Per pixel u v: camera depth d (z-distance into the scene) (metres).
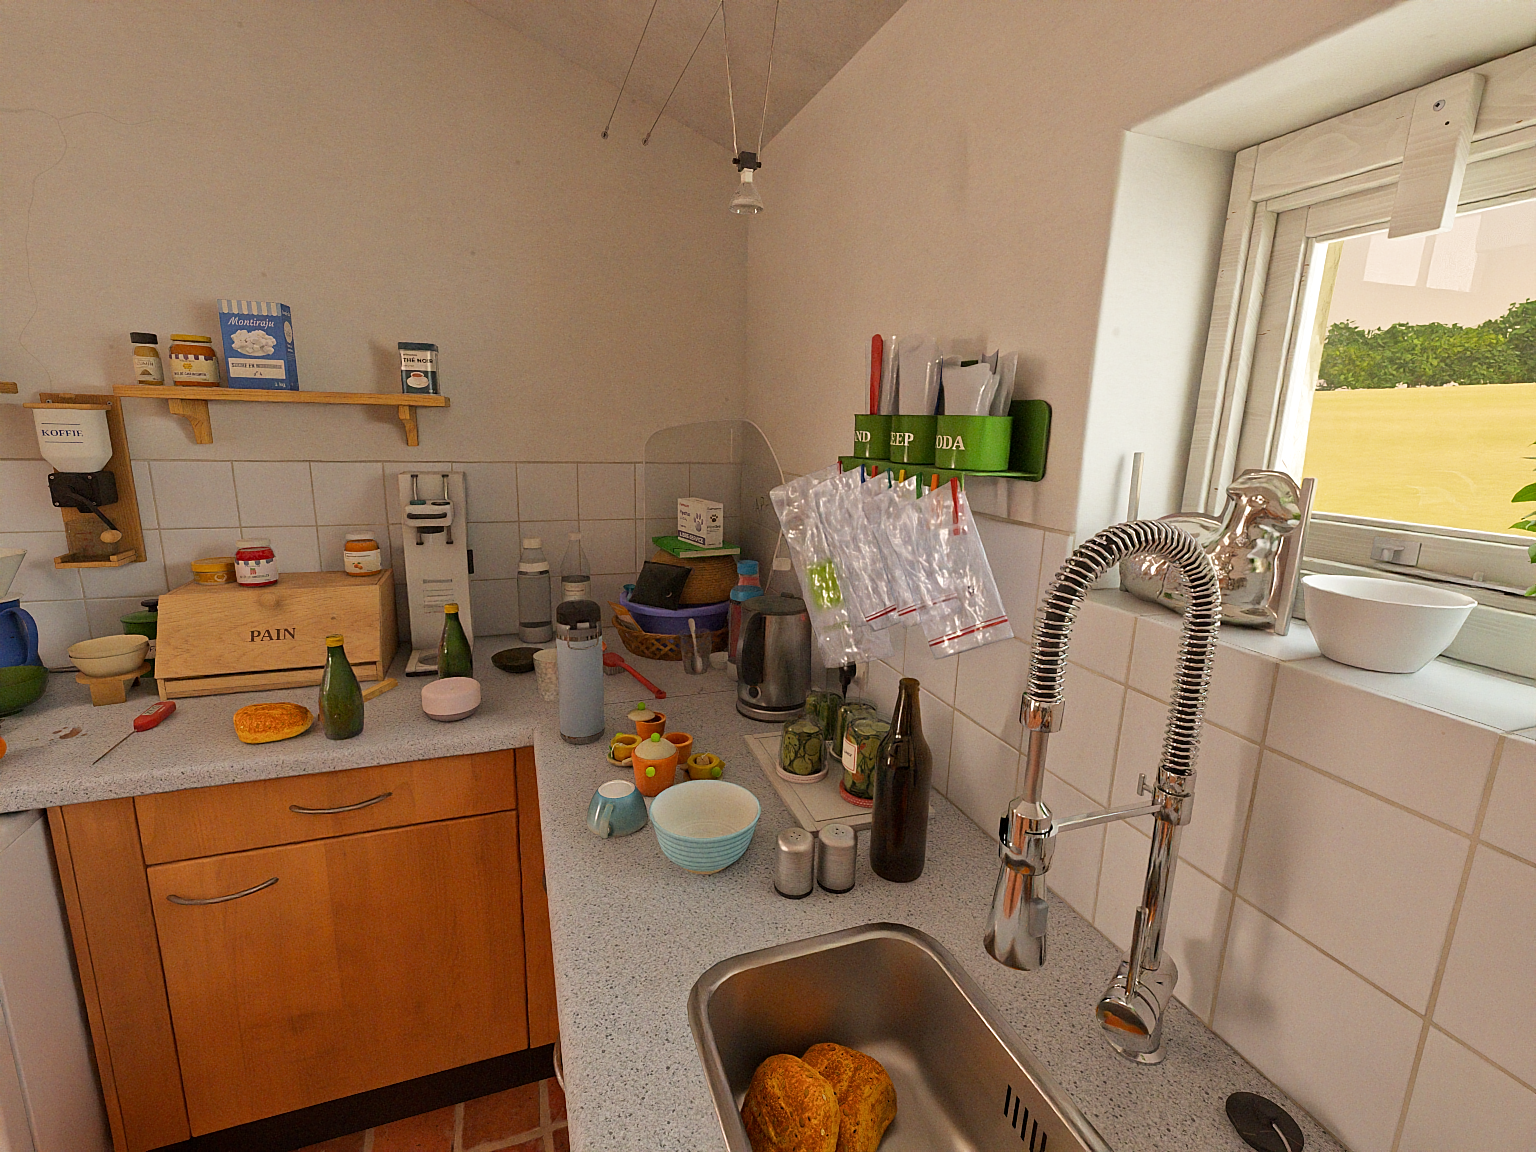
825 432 1.520
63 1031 1.194
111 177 1.464
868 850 0.995
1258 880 0.660
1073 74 0.833
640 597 1.745
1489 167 0.642
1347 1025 0.595
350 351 1.665
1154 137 0.787
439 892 1.395
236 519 1.652
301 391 1.507
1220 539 0.737
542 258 1.762
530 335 1.789
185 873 1.235
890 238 1.235
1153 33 0.731
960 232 1.049
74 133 1.432
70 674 1.558
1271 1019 0.656
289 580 1.614
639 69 1.624
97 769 1.161
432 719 1.378
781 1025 0.805
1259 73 0.644
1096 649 0.829
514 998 1.497
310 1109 1.450
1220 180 0.830
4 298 1.448
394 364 1.701
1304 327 0.809
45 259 1.456
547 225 1.750
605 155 1.761
